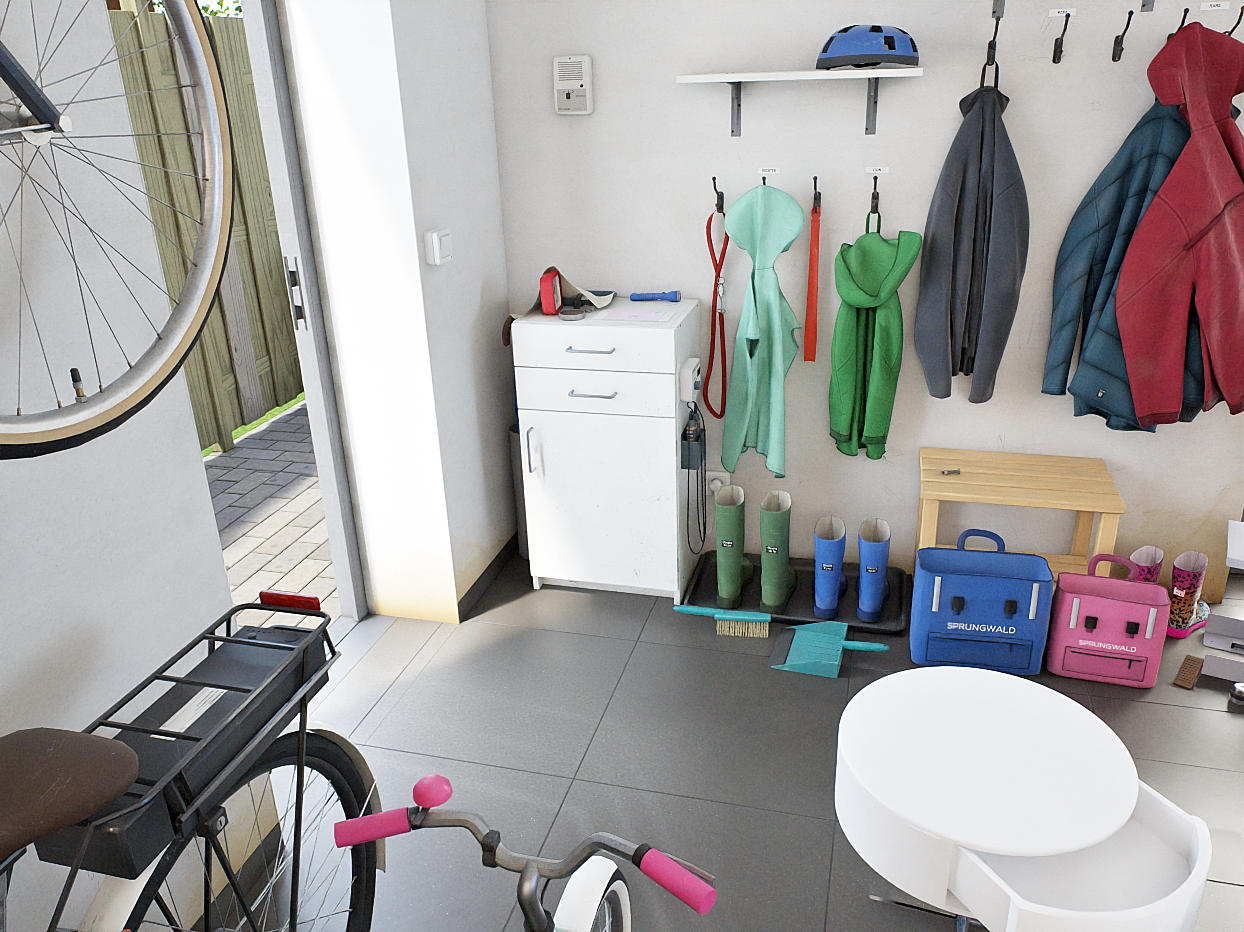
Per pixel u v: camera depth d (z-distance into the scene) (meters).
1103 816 1.573
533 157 2.963
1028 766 1.689
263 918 1.953
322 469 2.827
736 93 2.724
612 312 2.848
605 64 2.806
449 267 2.724
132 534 1.633
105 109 1.514
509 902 1.970
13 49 1.352
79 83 1.463
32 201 1.399
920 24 2.560
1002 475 2.743
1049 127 2.571
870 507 3.102
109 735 1.614
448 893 1.996
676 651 2.785
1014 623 2.558
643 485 2.875
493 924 1.921
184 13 1.211
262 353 4.636
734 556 2.905
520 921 1.925
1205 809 2.144
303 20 2.385
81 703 1.552
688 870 1.174
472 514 3.001
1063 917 1.412
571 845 2.108
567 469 2.921
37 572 1.452
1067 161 2.590
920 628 2.621
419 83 2.482
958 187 2.620
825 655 2.736
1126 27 2.369
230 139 1.302
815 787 2.249
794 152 2.761
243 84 4.338
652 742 2.417
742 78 2.516
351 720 2.539
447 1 2.599
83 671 1.551
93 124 1.494
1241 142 2.393
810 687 2.605
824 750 2.368
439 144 2.613
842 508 3.128
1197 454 2.782
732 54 2.707
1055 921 1.416
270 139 2.481
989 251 2.629
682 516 2.960
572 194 2.974
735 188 2.841
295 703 1.322
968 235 2.636
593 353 2.715
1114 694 2.534
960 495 2.638
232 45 4.249
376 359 2.690
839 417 2.917
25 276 1.396
